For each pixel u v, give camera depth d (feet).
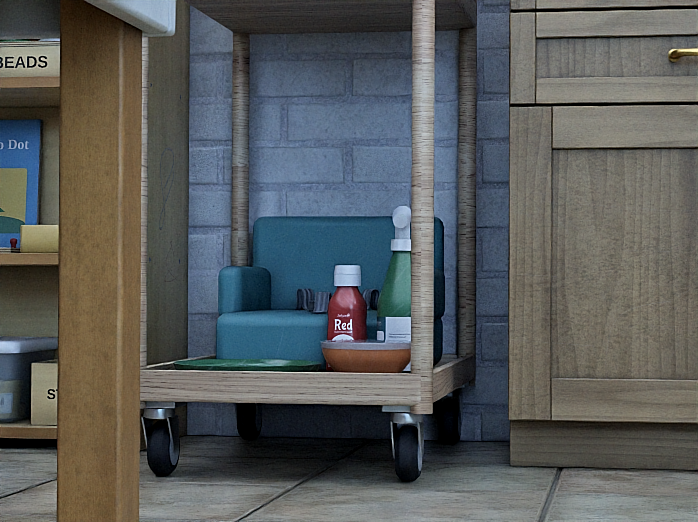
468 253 9.156
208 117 9.599
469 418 9.331
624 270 7.806
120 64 3.605
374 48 9.443
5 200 9.685
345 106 9.469
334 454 8.552
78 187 3.616
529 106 7.924
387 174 9.423
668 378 7.766
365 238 9.069
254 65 9.554
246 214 9.386
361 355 7.347
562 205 7.857
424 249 7.189
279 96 9.532
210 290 9.581
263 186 9.546
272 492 6.997
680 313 7.761
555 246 7.860
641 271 7.793
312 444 9.073
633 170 7.805
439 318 8.955
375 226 9.061
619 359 7.804
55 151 9.725
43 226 8.769
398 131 9.420
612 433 7.970
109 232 3.603
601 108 7.807
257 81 9.549
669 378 7.765
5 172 9.702
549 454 8.018
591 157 7.838
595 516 6.335
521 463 8.039
